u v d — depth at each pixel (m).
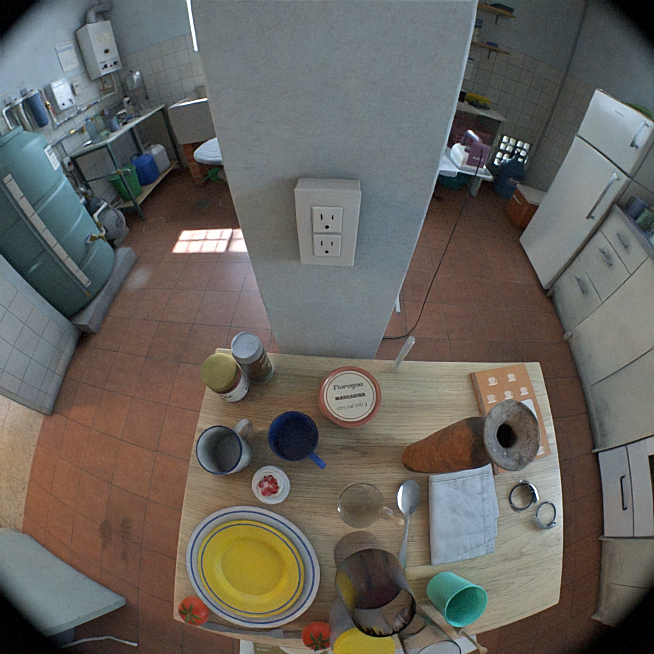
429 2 0.111
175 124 1.707
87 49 0.994
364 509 0.390
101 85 1.409
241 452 0.375
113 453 1.017
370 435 0.465
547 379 1.240
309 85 0.190
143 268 1.726
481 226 1.996
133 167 1.834
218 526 0.348
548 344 1.368
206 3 0.115
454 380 0.521
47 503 0.771
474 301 1.551
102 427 1.085
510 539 0.326
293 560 0.323
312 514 0.386
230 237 1.874
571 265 1.301
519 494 0.375
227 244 1.831
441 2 0.109
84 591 0.478
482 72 1.546
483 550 0.322
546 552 0.292
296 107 0.209
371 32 0.143
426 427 0.469
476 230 1.959
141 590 0.643
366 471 0.428
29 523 0.657
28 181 0.734
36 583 0.323
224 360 0.435
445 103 0.189
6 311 0.794
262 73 0.179
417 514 0.379
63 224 1.050
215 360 0.435
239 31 0.143
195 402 1.206
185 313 1.501
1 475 0.755
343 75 0.180
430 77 0.170
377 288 0.435
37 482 0.822
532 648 0.386
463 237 1.897
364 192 0.288
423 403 0.496
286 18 0.135
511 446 0.192
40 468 0.875
